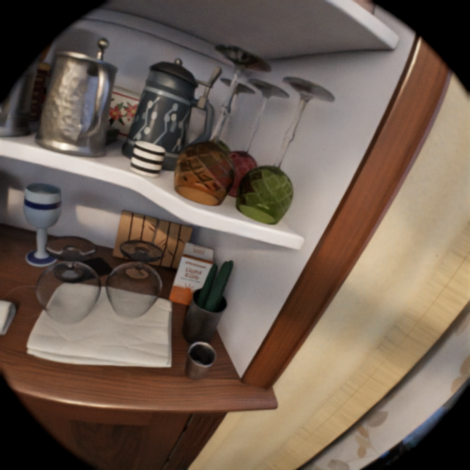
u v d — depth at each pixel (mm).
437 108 217
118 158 330
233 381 385
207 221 265
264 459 655
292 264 324
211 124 351
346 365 459
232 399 355
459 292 366
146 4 313
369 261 330
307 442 576
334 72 291
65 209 523
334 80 290
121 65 421
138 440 420
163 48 423
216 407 336
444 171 286
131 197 546
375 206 265
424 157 269
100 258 537
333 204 279
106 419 347
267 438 563
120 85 437
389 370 447
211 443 510
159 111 325
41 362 289
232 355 423
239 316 417
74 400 268
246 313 401
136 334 380
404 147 238
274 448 617
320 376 456
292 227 331
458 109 247
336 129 284
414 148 236
